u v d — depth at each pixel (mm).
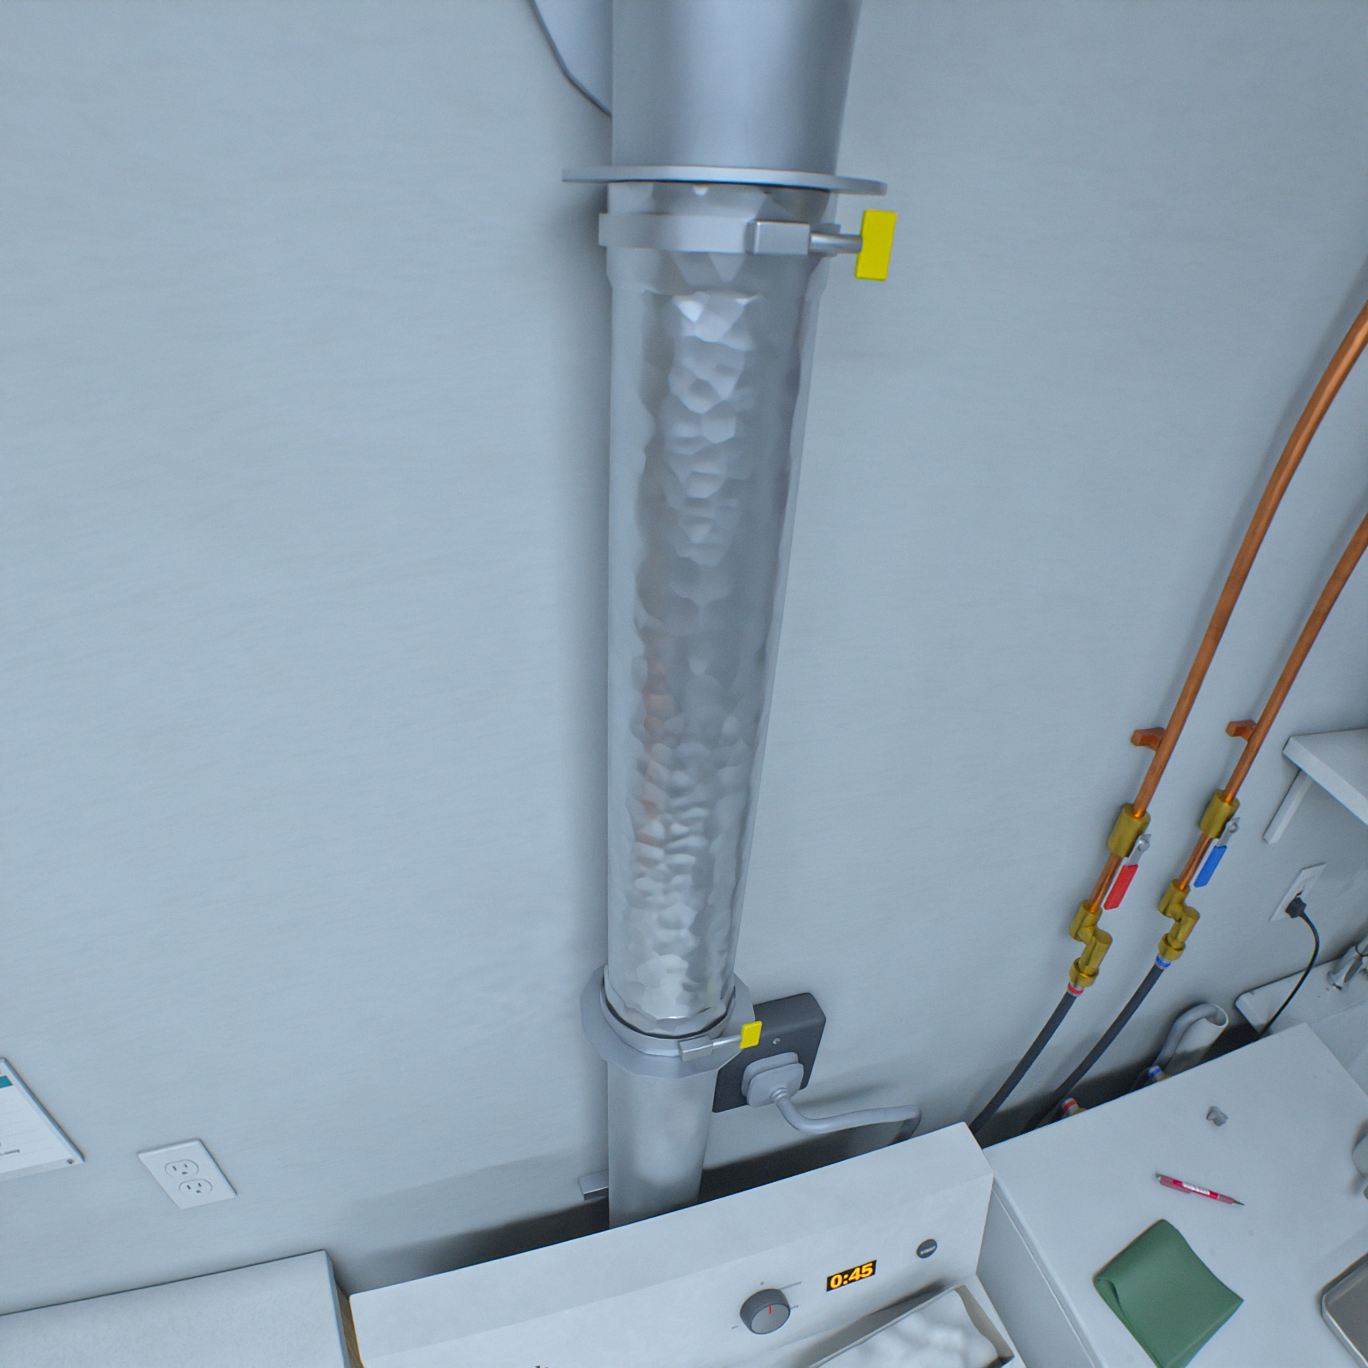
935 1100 1254
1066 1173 1023
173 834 560
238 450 396
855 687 659
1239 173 427
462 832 647
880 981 974
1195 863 951
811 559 563
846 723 684
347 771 576
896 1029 1064
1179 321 481
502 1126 947
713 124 266
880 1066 1120
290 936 664
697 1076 717
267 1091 785
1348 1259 928
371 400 401
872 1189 909
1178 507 601
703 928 621
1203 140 410
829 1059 1063
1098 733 782
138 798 529
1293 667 742
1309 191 447
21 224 299
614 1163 911
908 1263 946
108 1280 936
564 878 715
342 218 330
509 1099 915
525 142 329
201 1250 948
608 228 311
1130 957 1142
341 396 394
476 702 571
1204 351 502
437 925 707
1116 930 1073
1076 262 437
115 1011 653
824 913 854
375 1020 764
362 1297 814
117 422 361
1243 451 574
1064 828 876
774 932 851
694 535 406
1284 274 478
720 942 645
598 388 435
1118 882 888
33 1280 889
